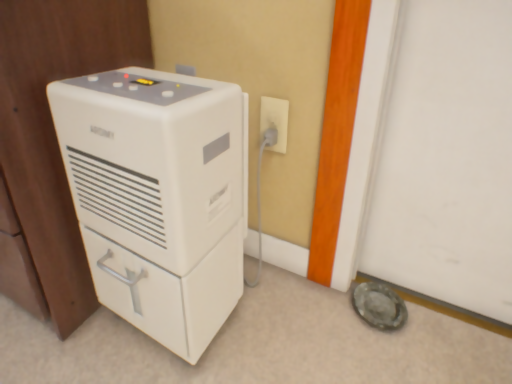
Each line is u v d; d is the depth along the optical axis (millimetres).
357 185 801
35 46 595
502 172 729
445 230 835
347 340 806
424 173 808
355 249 886
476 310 874
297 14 732
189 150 517
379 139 796
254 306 888
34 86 606
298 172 880
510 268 795
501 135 705
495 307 847
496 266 809
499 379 730
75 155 614
